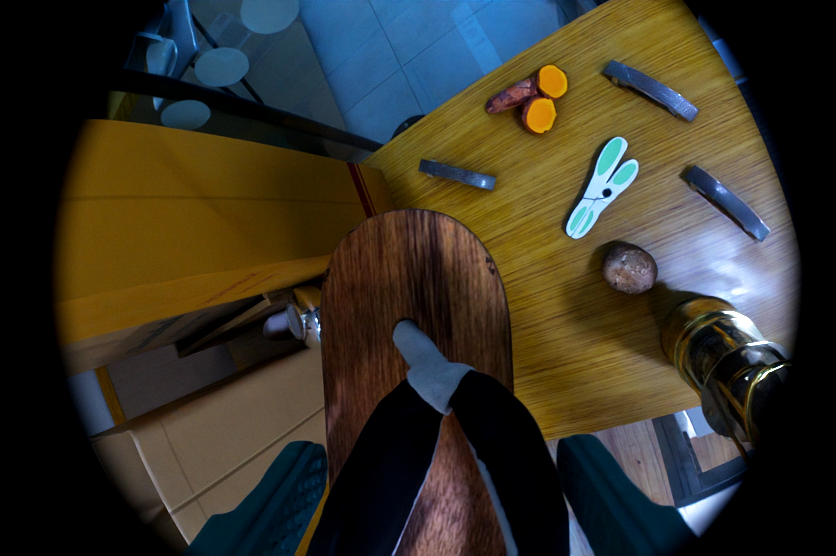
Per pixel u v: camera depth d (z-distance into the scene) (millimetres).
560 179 321
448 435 122
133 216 152
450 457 122
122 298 152
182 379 977
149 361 913
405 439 97
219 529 59
